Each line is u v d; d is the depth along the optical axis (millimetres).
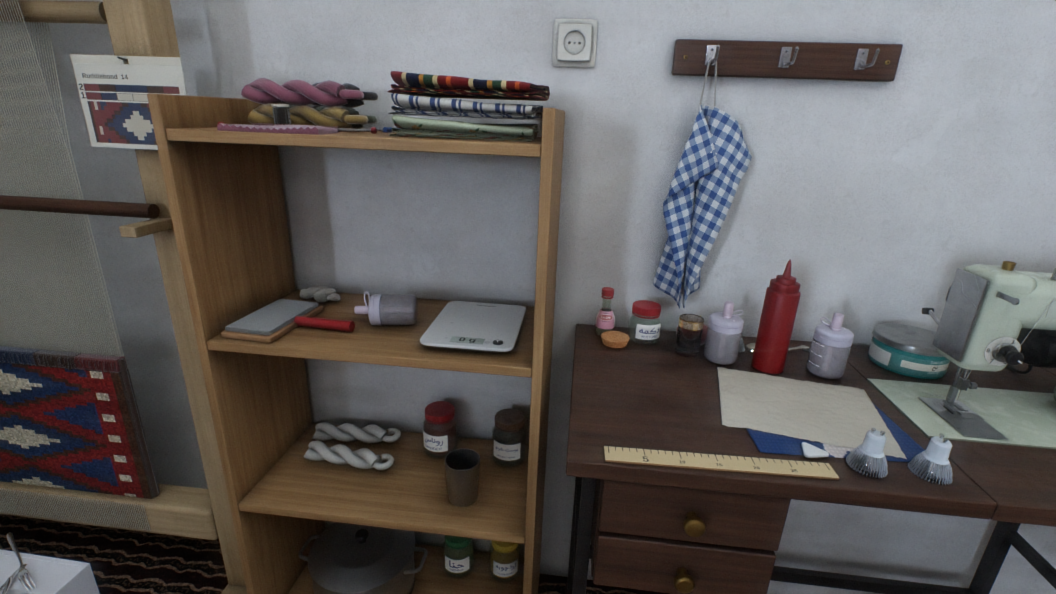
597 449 696
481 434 1270
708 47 920
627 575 740
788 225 1022
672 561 722
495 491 1083
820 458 695
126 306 1263
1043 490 649
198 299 878
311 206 1123
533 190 1057
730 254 1054
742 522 687
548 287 845
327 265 1165
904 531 1225
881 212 995
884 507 641
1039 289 718
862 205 994
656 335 1020
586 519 749
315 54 1016
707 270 1071
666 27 932
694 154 942
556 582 1374
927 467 658
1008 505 621
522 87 747
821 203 1002
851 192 989
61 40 1064
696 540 705
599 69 967
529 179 1050
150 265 1217
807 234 1024
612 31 944
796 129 963
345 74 1023
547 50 967
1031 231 976
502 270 1122
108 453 1183
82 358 1101
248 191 988
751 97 954
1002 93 907
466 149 742
